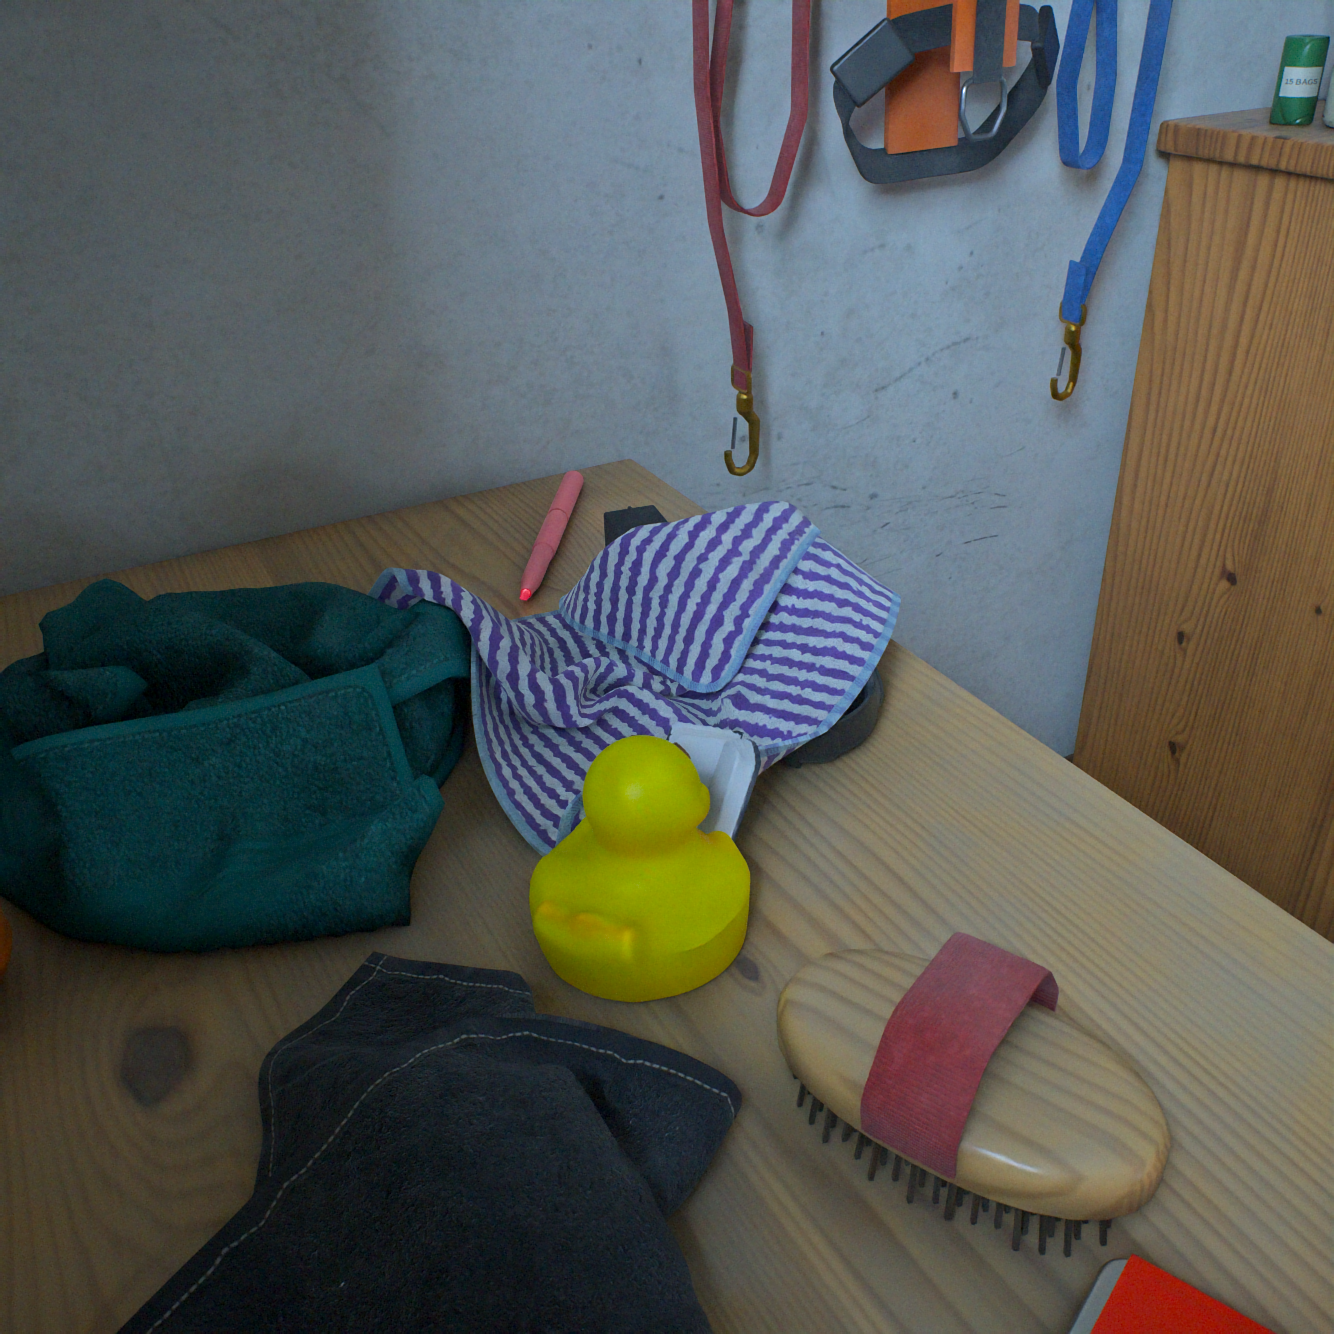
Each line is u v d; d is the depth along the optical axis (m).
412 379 0.842
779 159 0.834
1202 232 1.023
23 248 0.704
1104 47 0.930
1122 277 1.102
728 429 0.977
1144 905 0.498
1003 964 0.384
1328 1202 0.382
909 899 0.505
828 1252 0.373
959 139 0.907
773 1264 0.370
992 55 0.817
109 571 0.803
